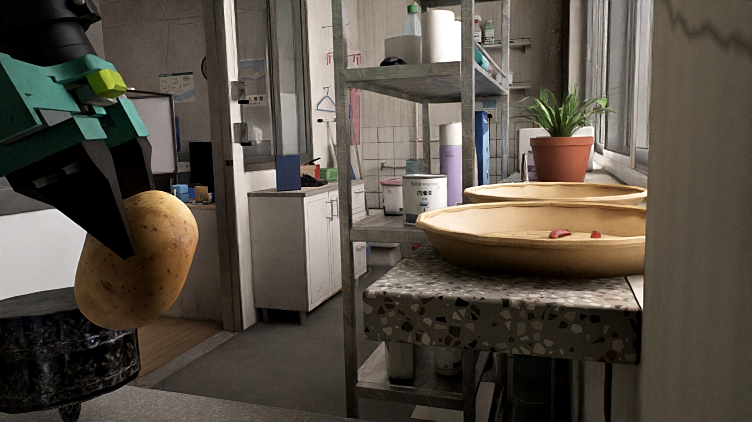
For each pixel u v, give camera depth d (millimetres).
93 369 412
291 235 3134
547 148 1291
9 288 1723
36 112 234
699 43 247
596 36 3756
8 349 389
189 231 315
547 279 486
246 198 3183
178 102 5581
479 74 1277
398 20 4750
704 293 231
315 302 3247
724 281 204
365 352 2790
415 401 1249
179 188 3392
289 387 2412
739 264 188
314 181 3437
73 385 403
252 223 3206
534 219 728
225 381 2491
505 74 1878
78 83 297
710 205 225
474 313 437
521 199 792
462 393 1238
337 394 2333
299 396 2324
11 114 220
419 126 4815
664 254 319
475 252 512
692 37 260
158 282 296
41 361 393
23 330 390
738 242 189
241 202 3133
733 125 197
